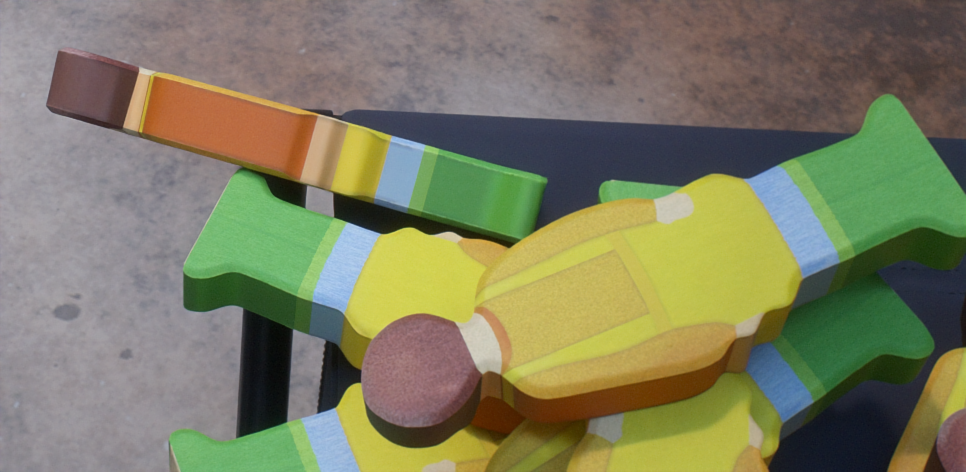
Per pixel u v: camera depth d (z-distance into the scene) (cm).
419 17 93.4
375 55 91.3
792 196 30.1
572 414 29.7
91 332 78.5
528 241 30.7
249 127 37.8
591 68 90.3
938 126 86.5
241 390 43.4
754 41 91.5
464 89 89.3
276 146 37.5
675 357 28.7
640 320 29.3
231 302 37.2
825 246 29.4
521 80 89.7
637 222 30.5
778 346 31.8
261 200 37.5
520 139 41.1
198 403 75.5
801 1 93.8
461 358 29.5
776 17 92.8
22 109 89.0
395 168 37.9
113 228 83.0
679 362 28.6
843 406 36.4
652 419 29.8
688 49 91.1
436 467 34.4
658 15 93.1
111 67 39.4
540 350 29.3
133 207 84.0
